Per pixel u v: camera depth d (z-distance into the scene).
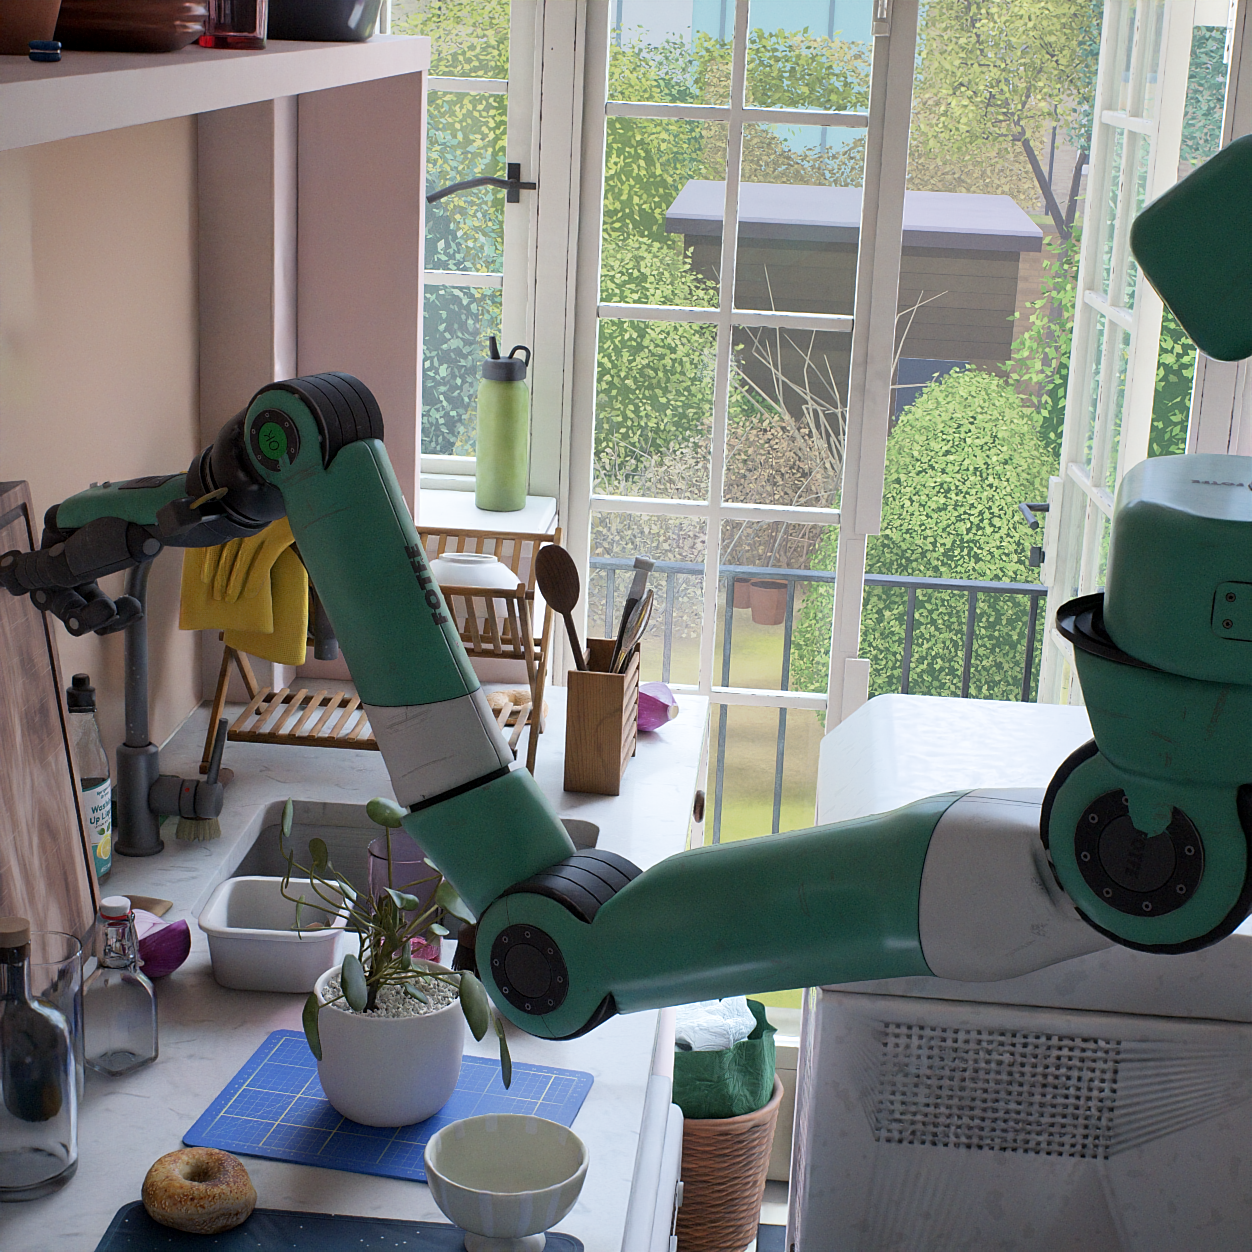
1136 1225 2.253
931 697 2.877
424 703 1.425
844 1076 2.236
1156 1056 2.203
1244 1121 2.213
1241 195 1.066
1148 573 1.088
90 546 1.515
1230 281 1.078
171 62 1.771
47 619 2.123
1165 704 1.110
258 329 2.832
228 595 2.327
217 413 2.866
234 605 2.351
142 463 2.624
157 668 2.743
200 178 2.788
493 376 3.136
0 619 2.008
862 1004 2.215
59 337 2.301
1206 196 1.075
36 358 2.236
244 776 2.695
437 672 1.430
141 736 2.418
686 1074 3.268
